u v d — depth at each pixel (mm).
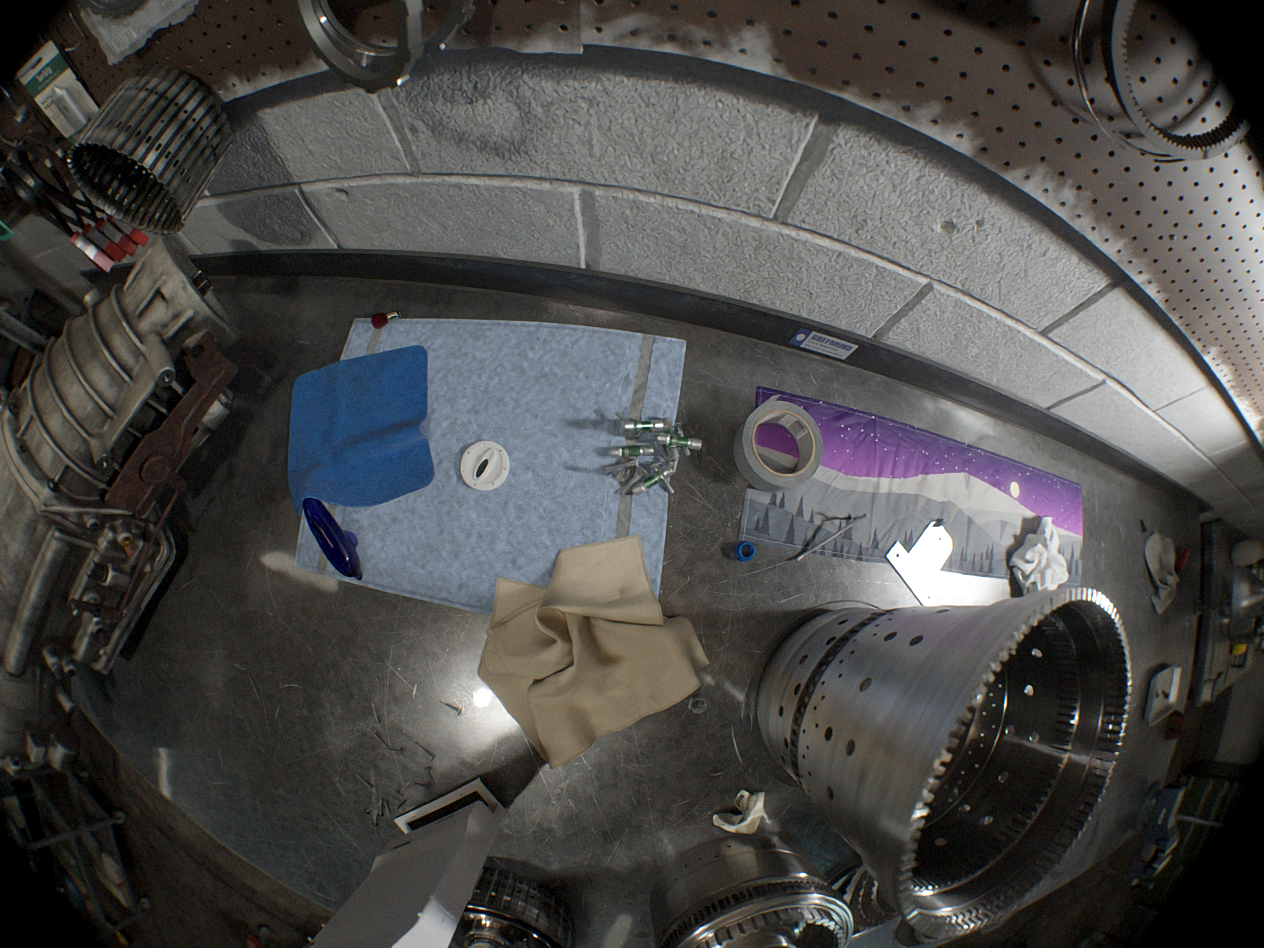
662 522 562
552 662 474
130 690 442
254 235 546
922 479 587
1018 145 194
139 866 777
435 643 519
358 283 646
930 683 221
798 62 217
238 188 429
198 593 509
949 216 322
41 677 241
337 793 450
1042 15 88
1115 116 111
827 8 167
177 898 777
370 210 494
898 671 268
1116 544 563
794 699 398
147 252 339
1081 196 194
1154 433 444
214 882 901
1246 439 255
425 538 548
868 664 310
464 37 233
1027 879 138
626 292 589
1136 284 245
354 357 608
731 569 552
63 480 284
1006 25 113
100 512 342
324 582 530
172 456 426
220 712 462
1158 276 195
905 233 368
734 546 560
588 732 488
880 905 377
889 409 613
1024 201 258
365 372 600
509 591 534
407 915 208
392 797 457
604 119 337
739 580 549
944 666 221
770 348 630
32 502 235
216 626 499
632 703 506
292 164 398
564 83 302
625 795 475
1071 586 542
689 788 478
